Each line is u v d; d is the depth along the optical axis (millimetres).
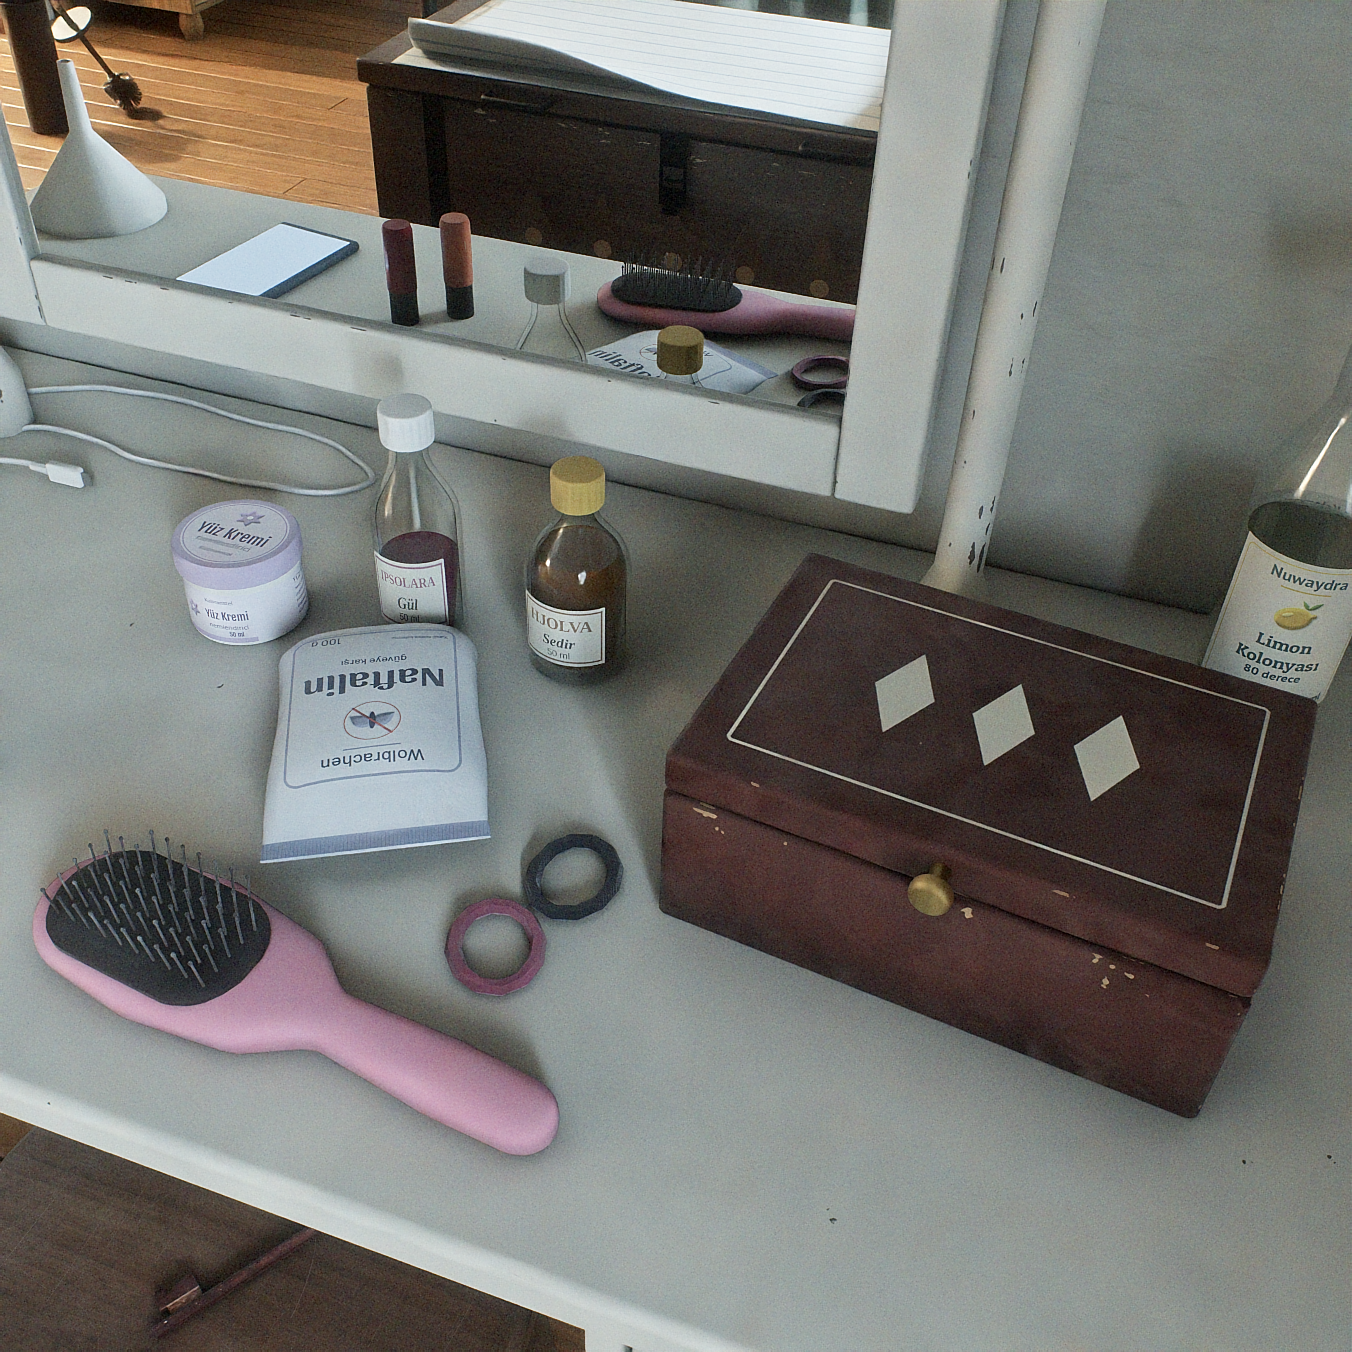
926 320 612
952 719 548
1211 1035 491
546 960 567
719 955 572
